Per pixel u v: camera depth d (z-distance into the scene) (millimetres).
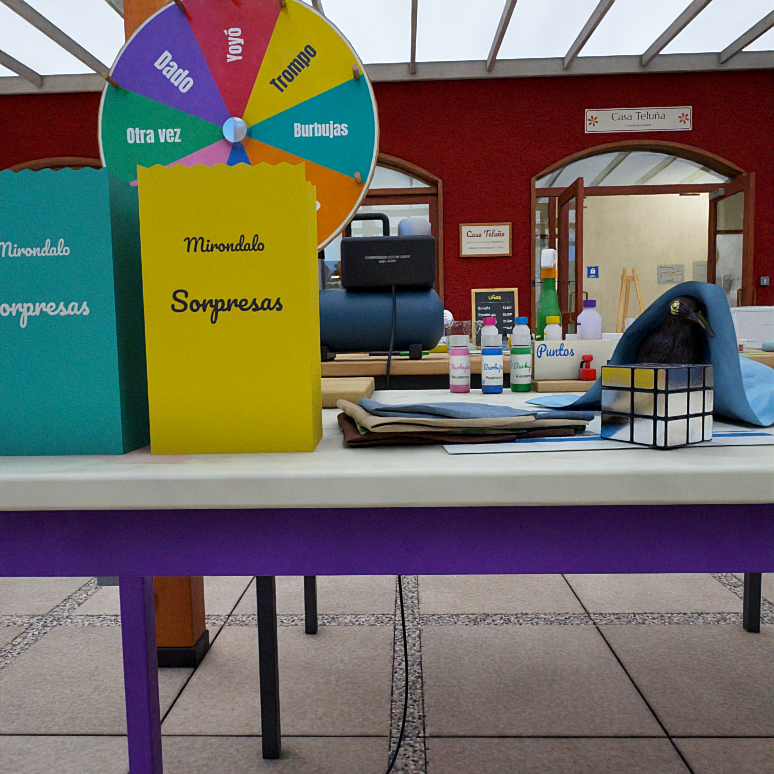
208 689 1472
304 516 438
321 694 1443
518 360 905
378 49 5559
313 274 505
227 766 1203
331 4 4706
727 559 431
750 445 452
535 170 5952
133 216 495
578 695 1419
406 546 437
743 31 5331
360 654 1623
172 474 397
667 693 1419
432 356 1377
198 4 816
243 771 1189
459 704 1393
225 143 830
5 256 453
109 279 451
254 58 819
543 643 1661
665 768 1175
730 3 4817
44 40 5224
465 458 424
